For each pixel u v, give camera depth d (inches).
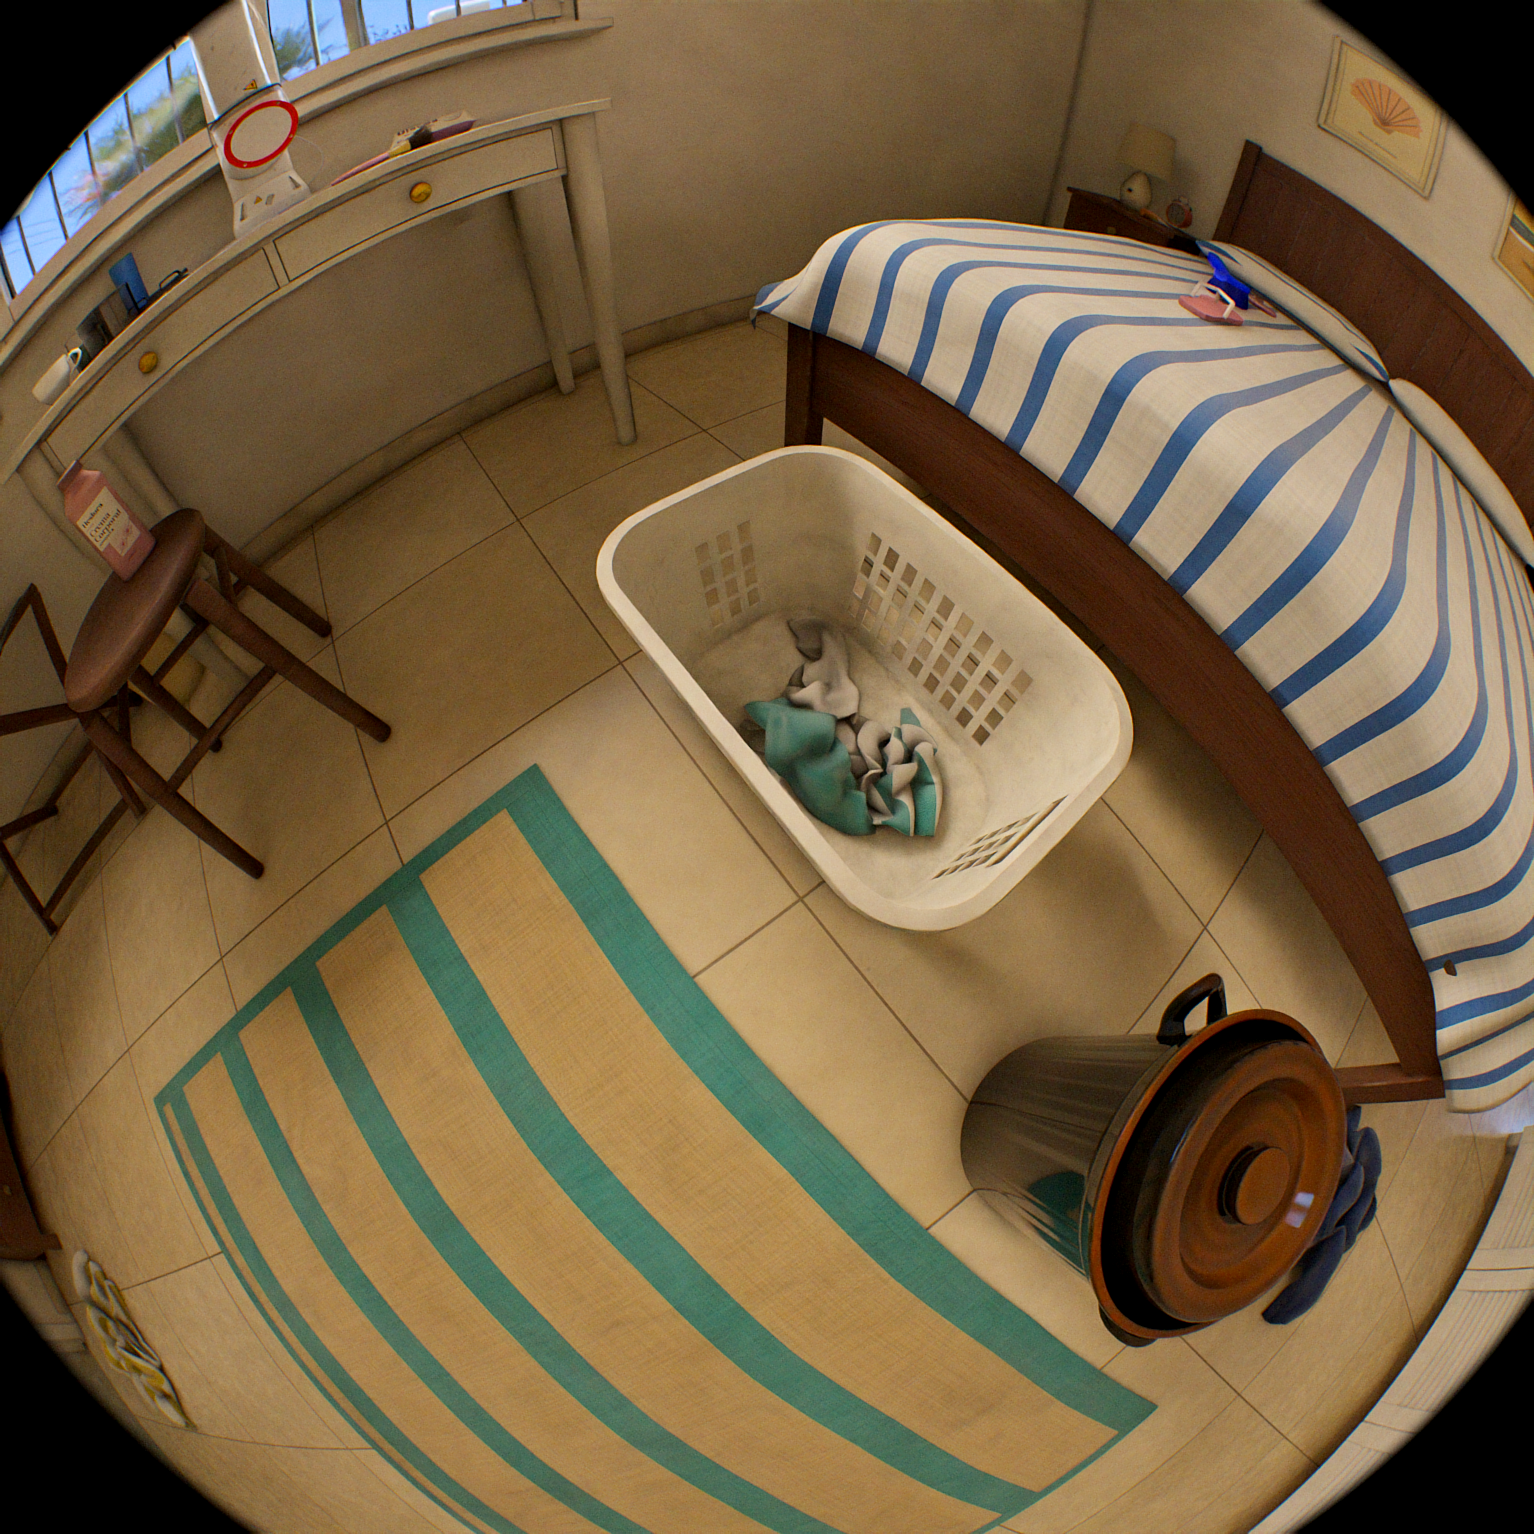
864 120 36.37
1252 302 29.93
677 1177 22.26
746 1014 25.96
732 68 25.95
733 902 28.28
